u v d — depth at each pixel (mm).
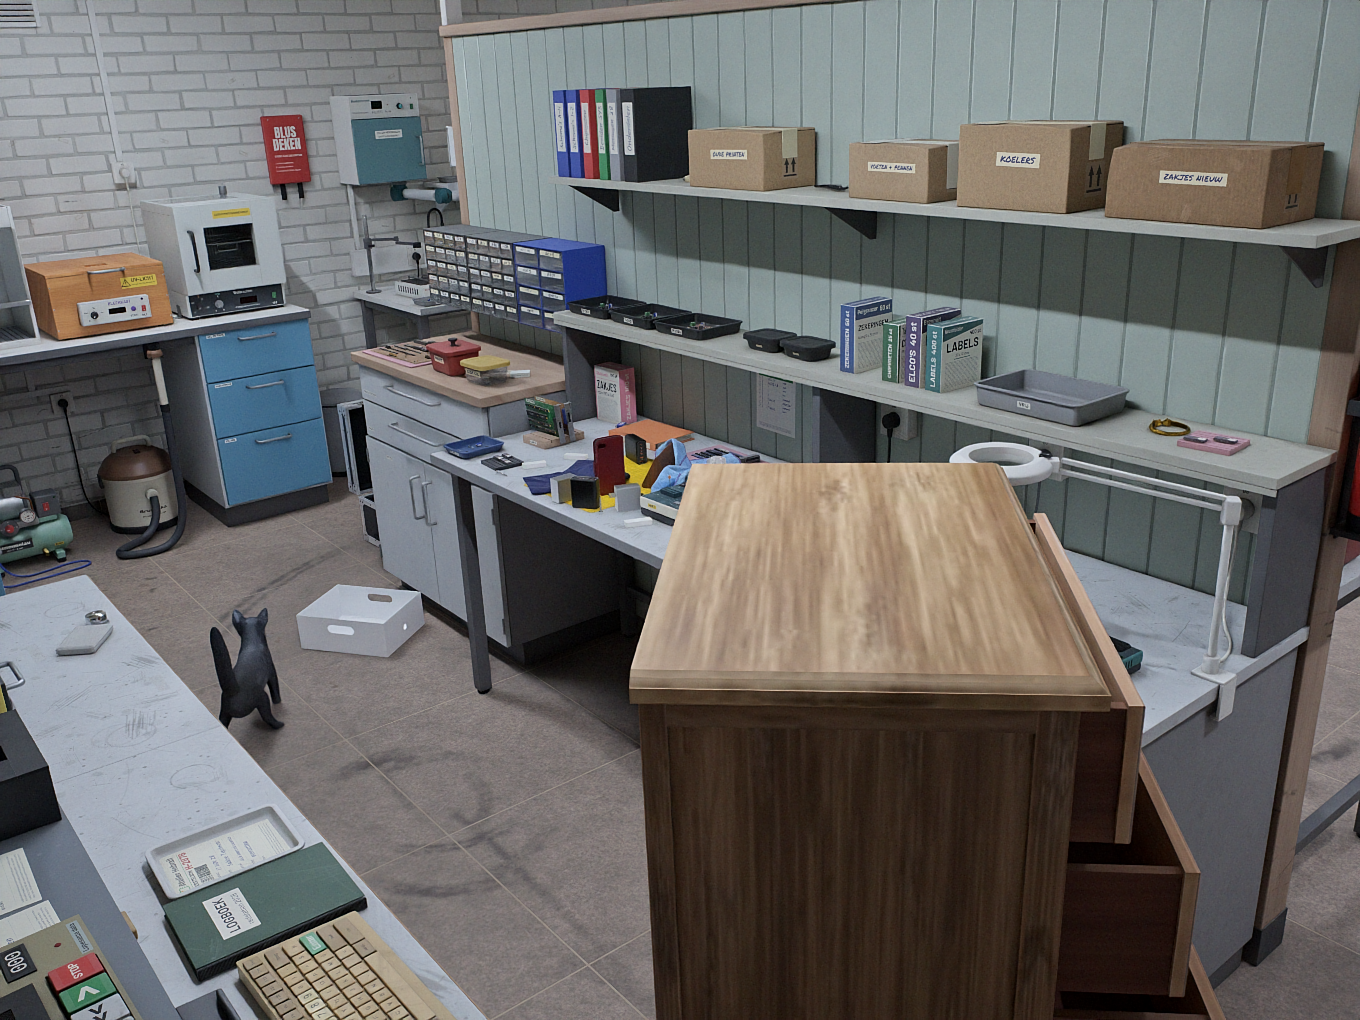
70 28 4695
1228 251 2086
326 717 3475
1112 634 2131
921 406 2442
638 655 1050
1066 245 2332
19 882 1169
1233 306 2103
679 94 3038
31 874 1181
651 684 1017
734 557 1253
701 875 1118
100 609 2416
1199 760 2000
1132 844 1276
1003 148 2173
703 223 3161
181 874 1582
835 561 1233
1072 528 2485
